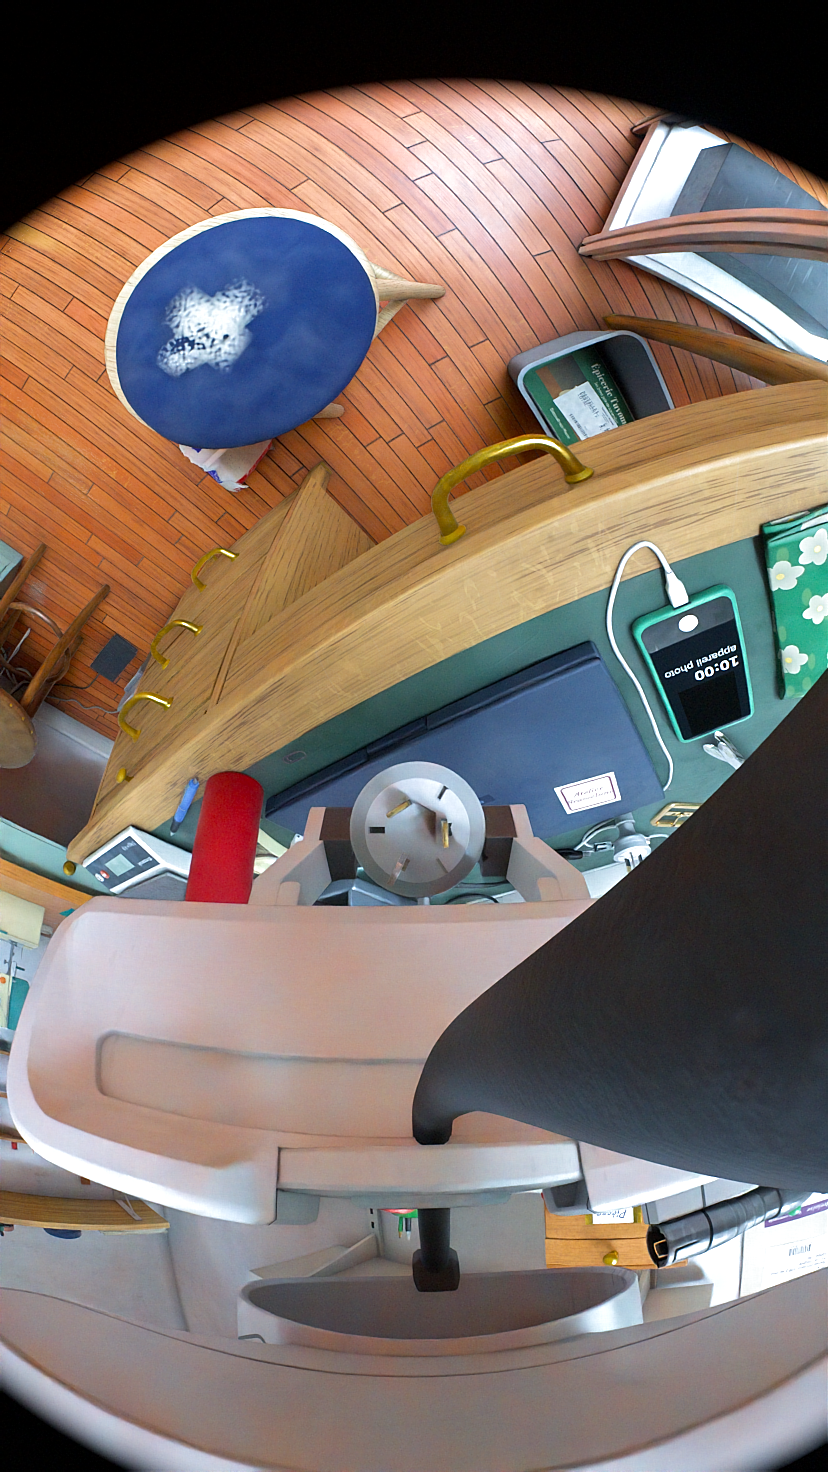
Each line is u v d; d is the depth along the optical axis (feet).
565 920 0.343
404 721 1.104
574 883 0.405
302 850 0.427
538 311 1.503
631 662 0.956
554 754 1.129
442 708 1.072
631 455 0.735
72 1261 1.760
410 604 0.808
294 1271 1.595
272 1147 0.206
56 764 3.866
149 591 3.013
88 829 1.523
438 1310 0.226
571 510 0.648
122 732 2.037
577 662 0.890
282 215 0.398
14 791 3.334
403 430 2.247
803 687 0.928
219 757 1.165
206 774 1.227
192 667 1.619
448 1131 0.215
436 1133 0.208
